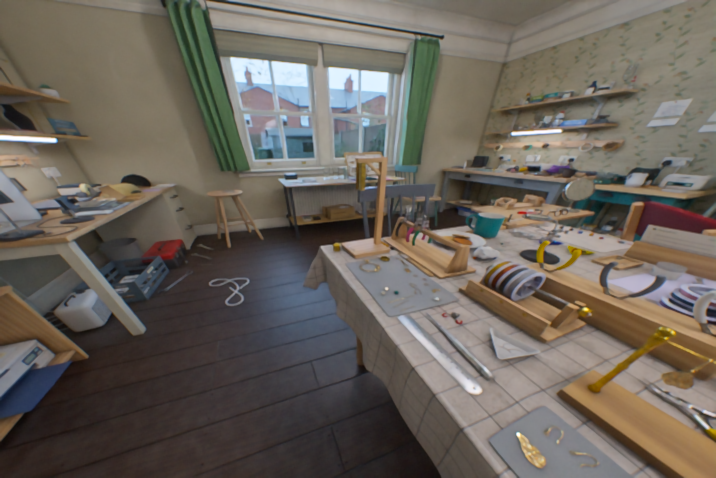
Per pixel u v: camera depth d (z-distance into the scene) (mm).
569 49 2209
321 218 2642
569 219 1272
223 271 1867
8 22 1525
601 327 398
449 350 364
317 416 845
